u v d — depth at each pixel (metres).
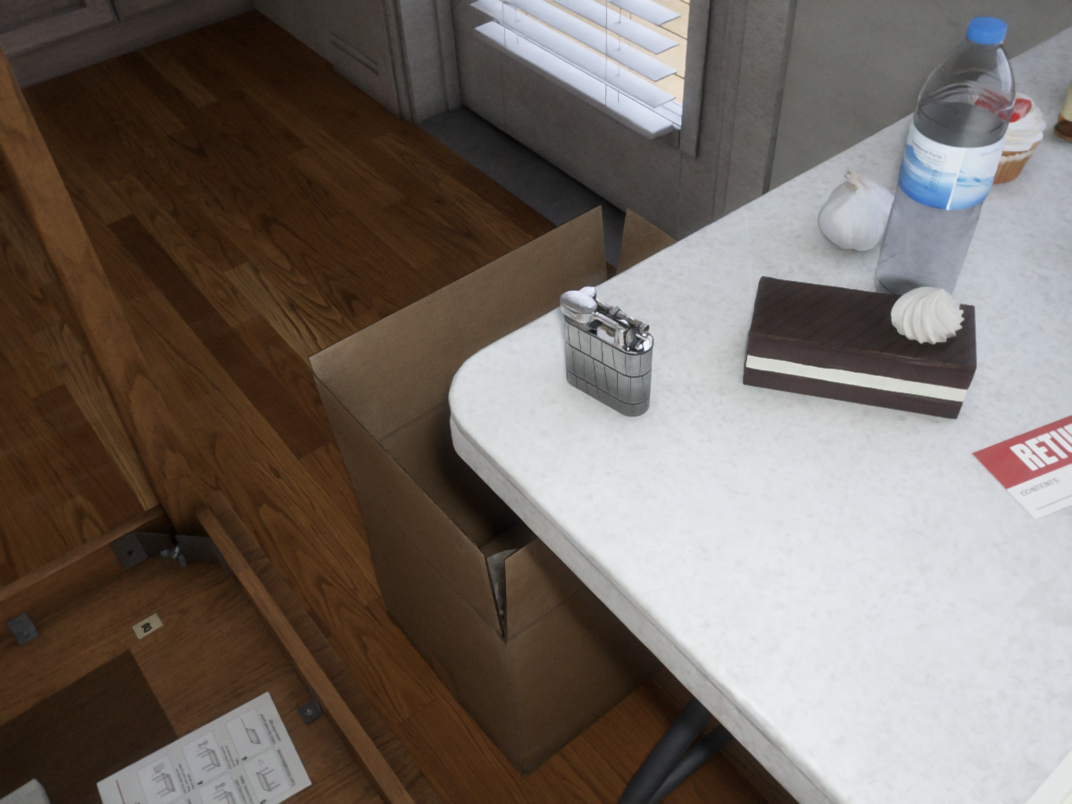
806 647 0.460
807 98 1.273
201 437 1.584
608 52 1.646
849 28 1.170
